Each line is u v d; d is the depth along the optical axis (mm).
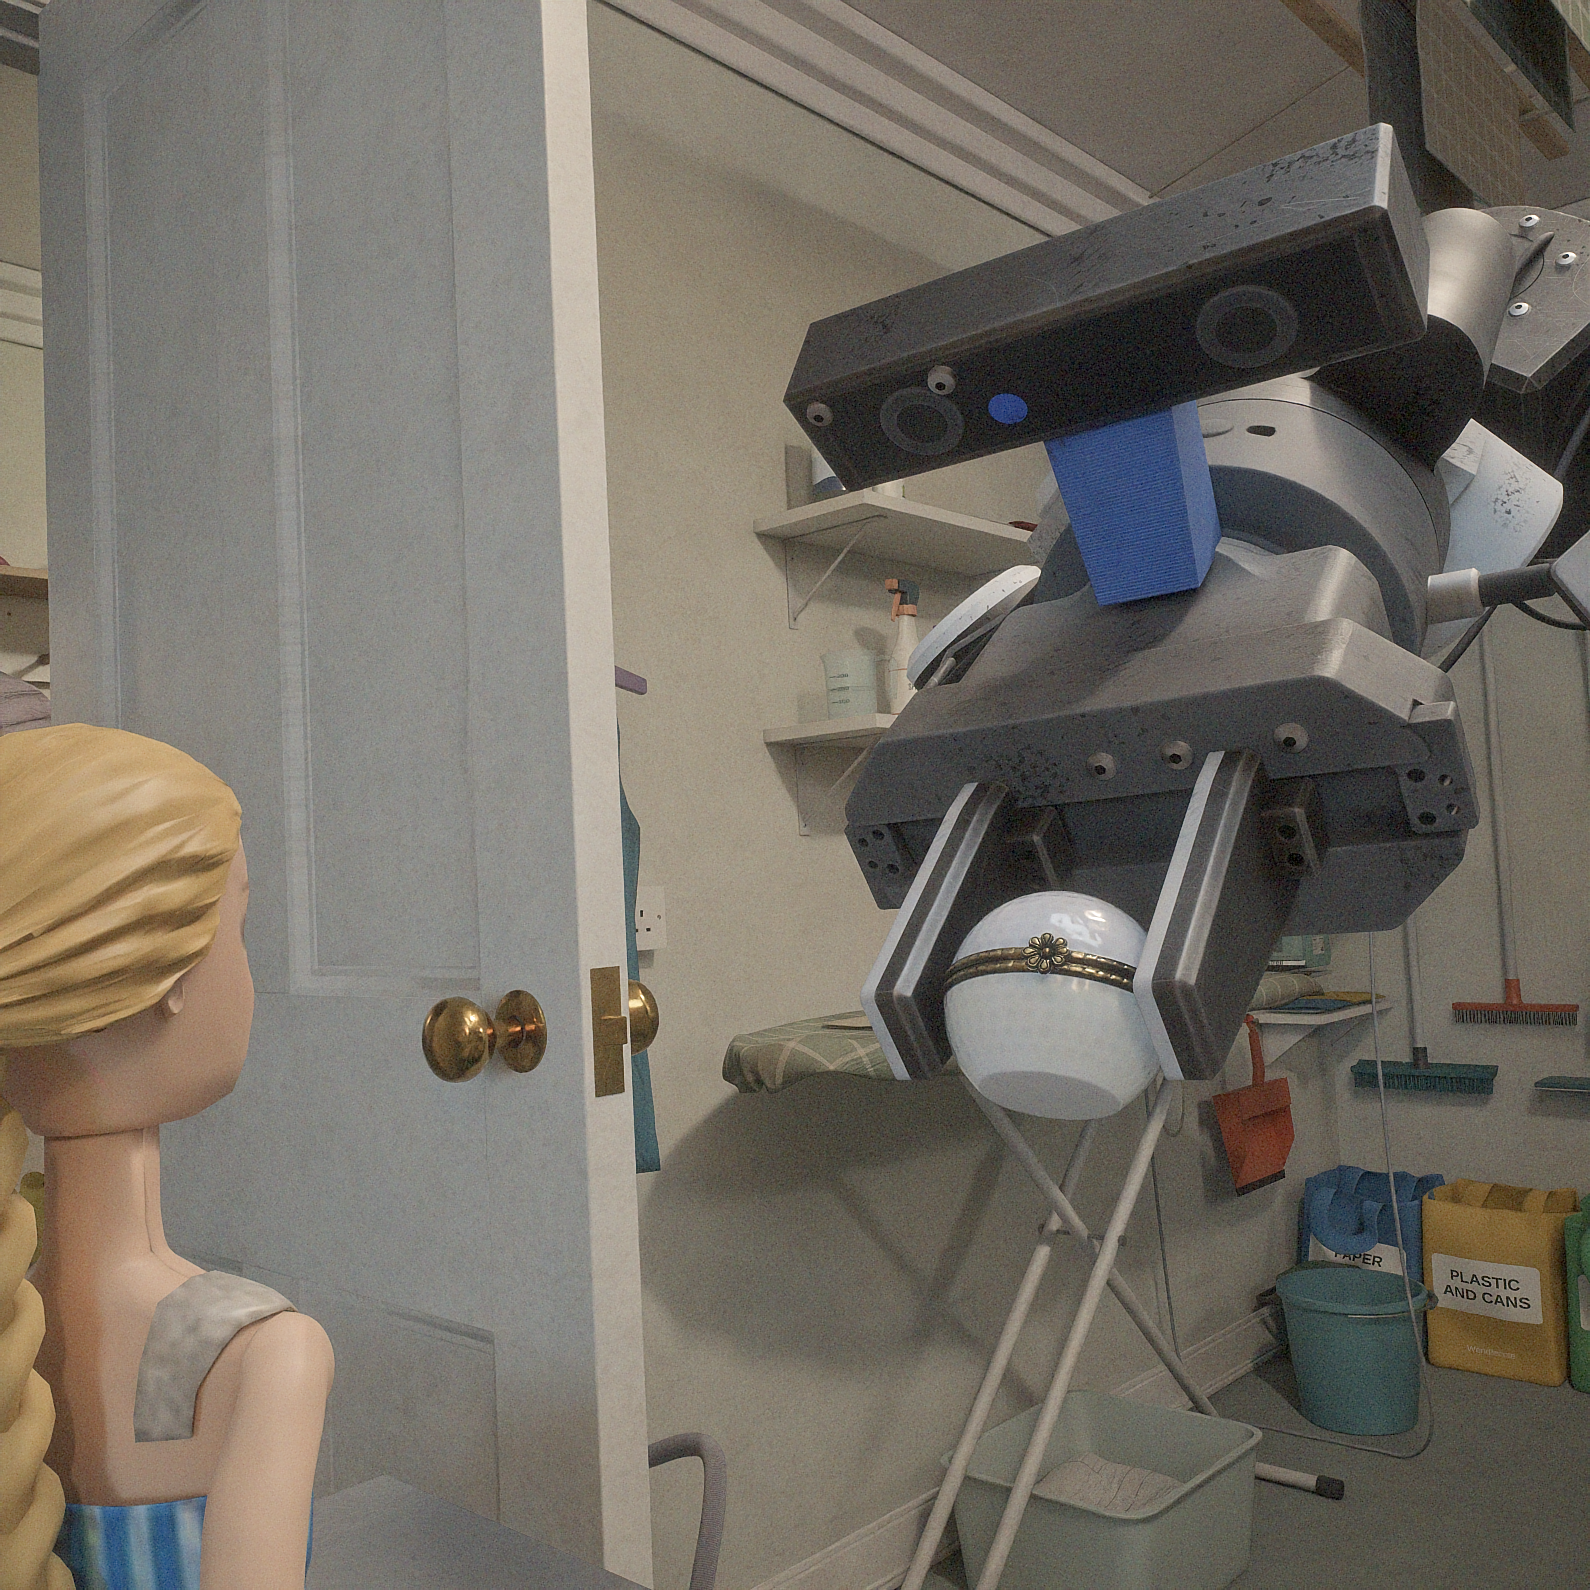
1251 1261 3284
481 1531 646
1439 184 2053
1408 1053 3559
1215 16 2465
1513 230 679
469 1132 1008
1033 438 309
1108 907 251
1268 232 260
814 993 2293
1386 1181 3514
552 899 949
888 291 2564
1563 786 3334
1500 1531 2384
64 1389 154
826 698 2365
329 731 1155
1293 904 284
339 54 1153
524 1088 967
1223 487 327
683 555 2154
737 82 2316
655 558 2113
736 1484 2097
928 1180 2466
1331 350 273
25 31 1558
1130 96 2708
